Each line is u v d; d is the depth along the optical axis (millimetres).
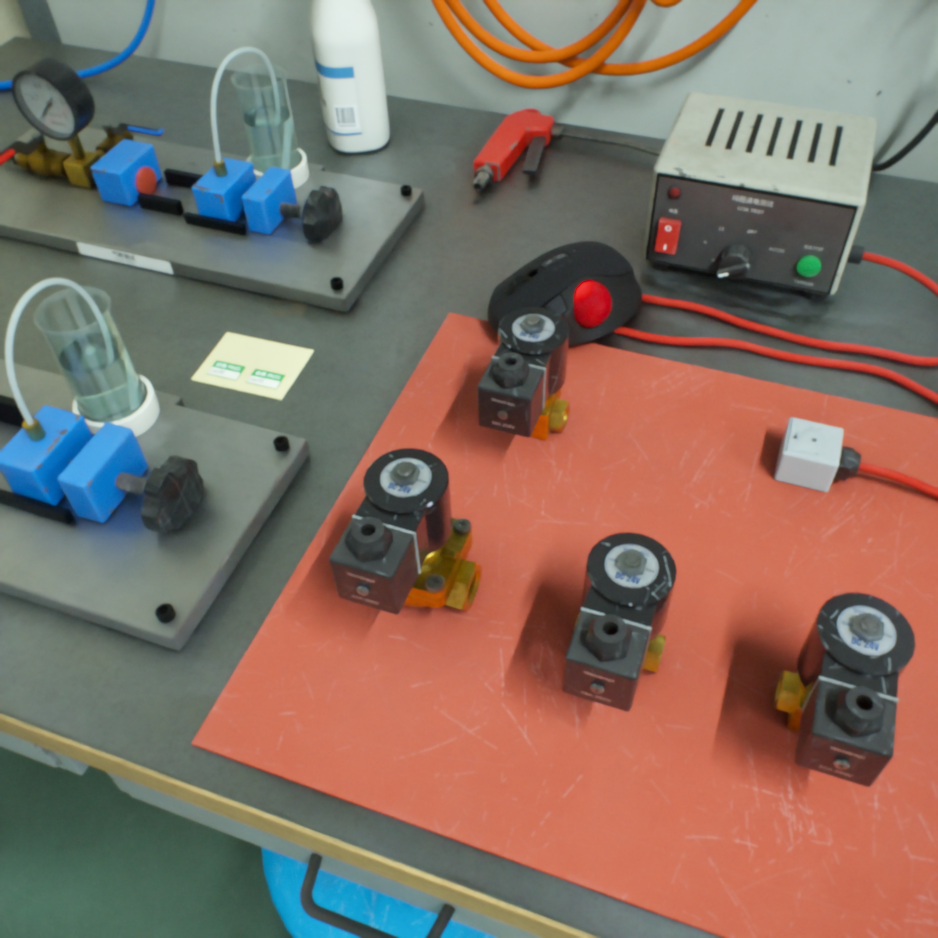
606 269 667
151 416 610
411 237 774
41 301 727
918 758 464
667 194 678
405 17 911
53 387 639
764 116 712
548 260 667
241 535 551
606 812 449
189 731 484
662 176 670
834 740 390
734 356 667
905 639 417
